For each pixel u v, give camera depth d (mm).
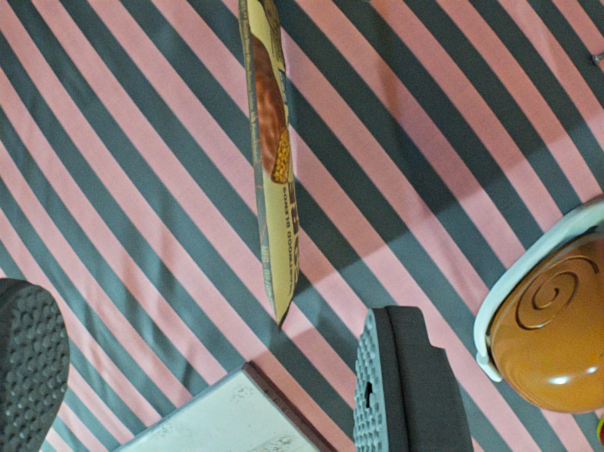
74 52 274
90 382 307
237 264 285
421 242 274
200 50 268
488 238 270
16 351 88
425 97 262
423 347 81
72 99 278
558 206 264
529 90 256
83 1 268
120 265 292
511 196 266
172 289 291
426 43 257
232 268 286
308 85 266
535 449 289
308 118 269
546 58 252
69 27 272
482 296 276
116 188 284
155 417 307
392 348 81
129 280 293
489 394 285
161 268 289
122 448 299
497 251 271
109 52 272
